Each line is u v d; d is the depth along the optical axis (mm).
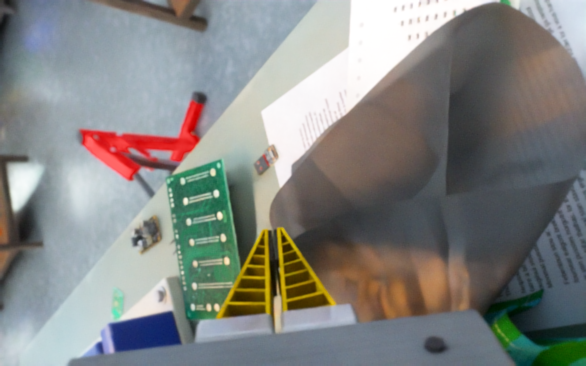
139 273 570
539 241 250
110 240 2502
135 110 2308
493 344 143
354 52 301
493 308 263
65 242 2967
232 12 1761
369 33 293
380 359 142
